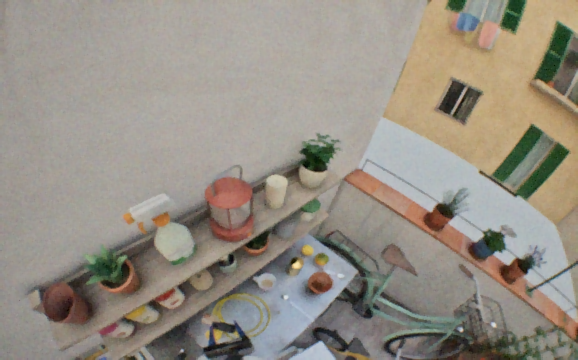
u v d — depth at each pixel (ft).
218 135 1.479
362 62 2.213
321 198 4.449
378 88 3.041
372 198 4.467
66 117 0.600
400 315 5.277
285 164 2.484
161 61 0.825
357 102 2.822
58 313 0.670
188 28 0.795
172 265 1.405
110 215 1.102
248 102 1.482
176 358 1.828
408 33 2.520
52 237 0.765
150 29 0.660
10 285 0.464
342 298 5.127
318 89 1.991
